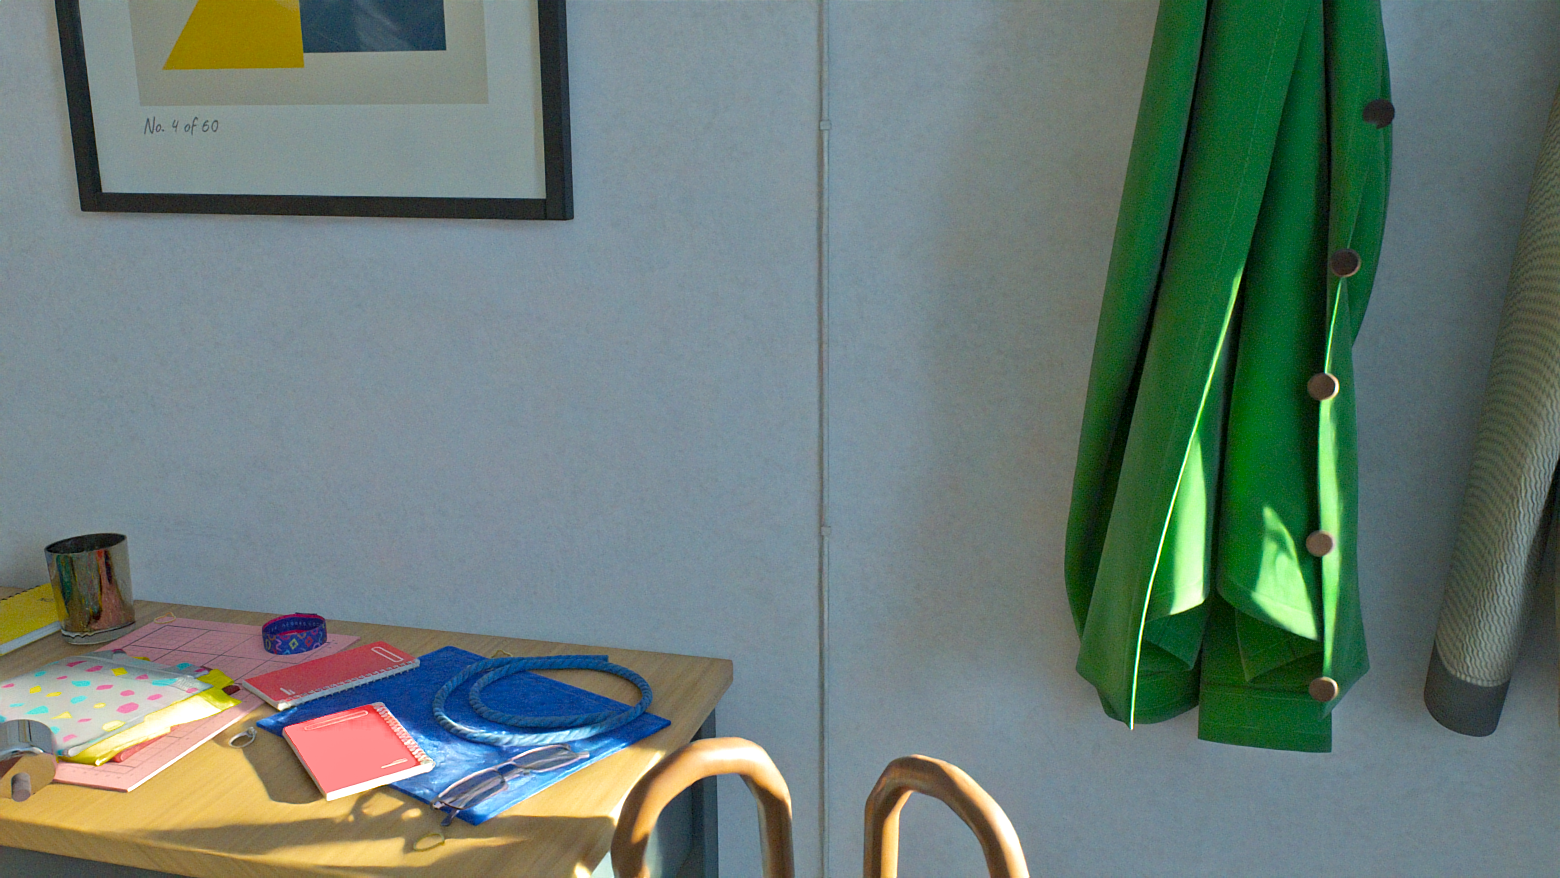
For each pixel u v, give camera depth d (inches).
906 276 41.96
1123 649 35.66
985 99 40.05
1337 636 34.66
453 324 46.71
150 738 39.49
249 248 48.23
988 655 44.18
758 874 48.59
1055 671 43.68
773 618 46.01
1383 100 31.59
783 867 35.01
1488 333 37.81
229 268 48.66
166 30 46.58
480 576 48.84
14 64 49.12
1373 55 31.96
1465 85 36.52
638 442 45.83
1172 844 43.99
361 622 49.90
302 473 49.90
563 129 43.14
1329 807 42.26
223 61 46.25
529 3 42.76
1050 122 39.70
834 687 45.99
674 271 44.02
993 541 43.22
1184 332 33.51
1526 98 36.20
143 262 49.62
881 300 42.36
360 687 43.72
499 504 47.91
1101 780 44.14
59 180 49.78
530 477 47.30
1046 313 41.05
